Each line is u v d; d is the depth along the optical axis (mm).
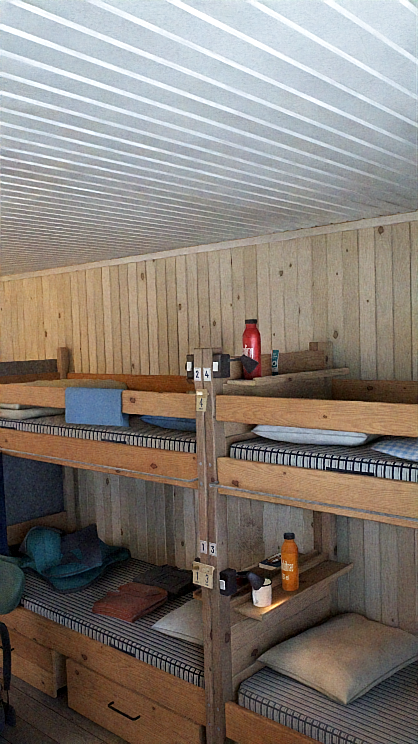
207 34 1115
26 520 4389
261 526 3523
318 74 1317
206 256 3662
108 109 1465
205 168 2009
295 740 2341
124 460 2870
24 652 3515
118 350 4215
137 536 4209
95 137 1665
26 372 4374
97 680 3097
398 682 2583
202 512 2559
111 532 4381
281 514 3429
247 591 2696
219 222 2979
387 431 2029
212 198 2452
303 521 3344
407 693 2507
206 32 1108
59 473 4582
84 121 1540
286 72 1289
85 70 1248
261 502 3513
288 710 2415
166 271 3890
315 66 1265
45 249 3675
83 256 4039
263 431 2470
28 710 3279
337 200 2566
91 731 3087
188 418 2603
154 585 3553
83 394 3023
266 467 2350
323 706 2431
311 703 2453
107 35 1124
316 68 1274
